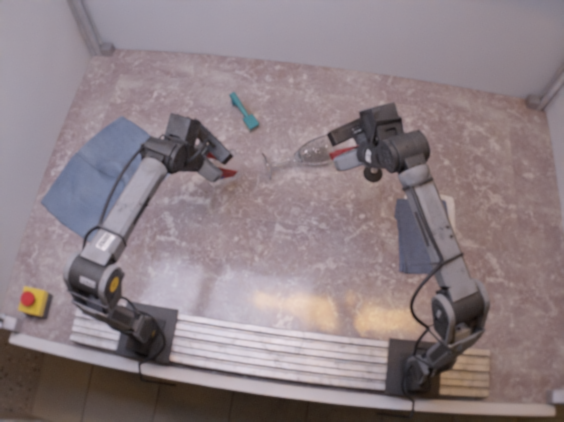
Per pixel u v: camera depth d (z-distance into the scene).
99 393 1.750
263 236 1.248
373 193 1.302
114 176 1.294
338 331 1.149
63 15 1.261
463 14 1.181
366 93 1.443
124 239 0.763
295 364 1.077
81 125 1.386
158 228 1.253
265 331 1.108
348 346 1.102
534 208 1.292
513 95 1.451
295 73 1.471
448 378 1.063
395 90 1.451
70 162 1.326
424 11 1.200
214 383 1.096
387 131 0.798
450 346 0.736
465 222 1.270
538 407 1.067
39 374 1.768
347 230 1.257
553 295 1.186
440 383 1.058
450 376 1.065
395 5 1.199
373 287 1.195
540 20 1.136
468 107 1.433
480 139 1.383
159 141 0.862
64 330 1.133
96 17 1.373
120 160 1.310
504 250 1.238
